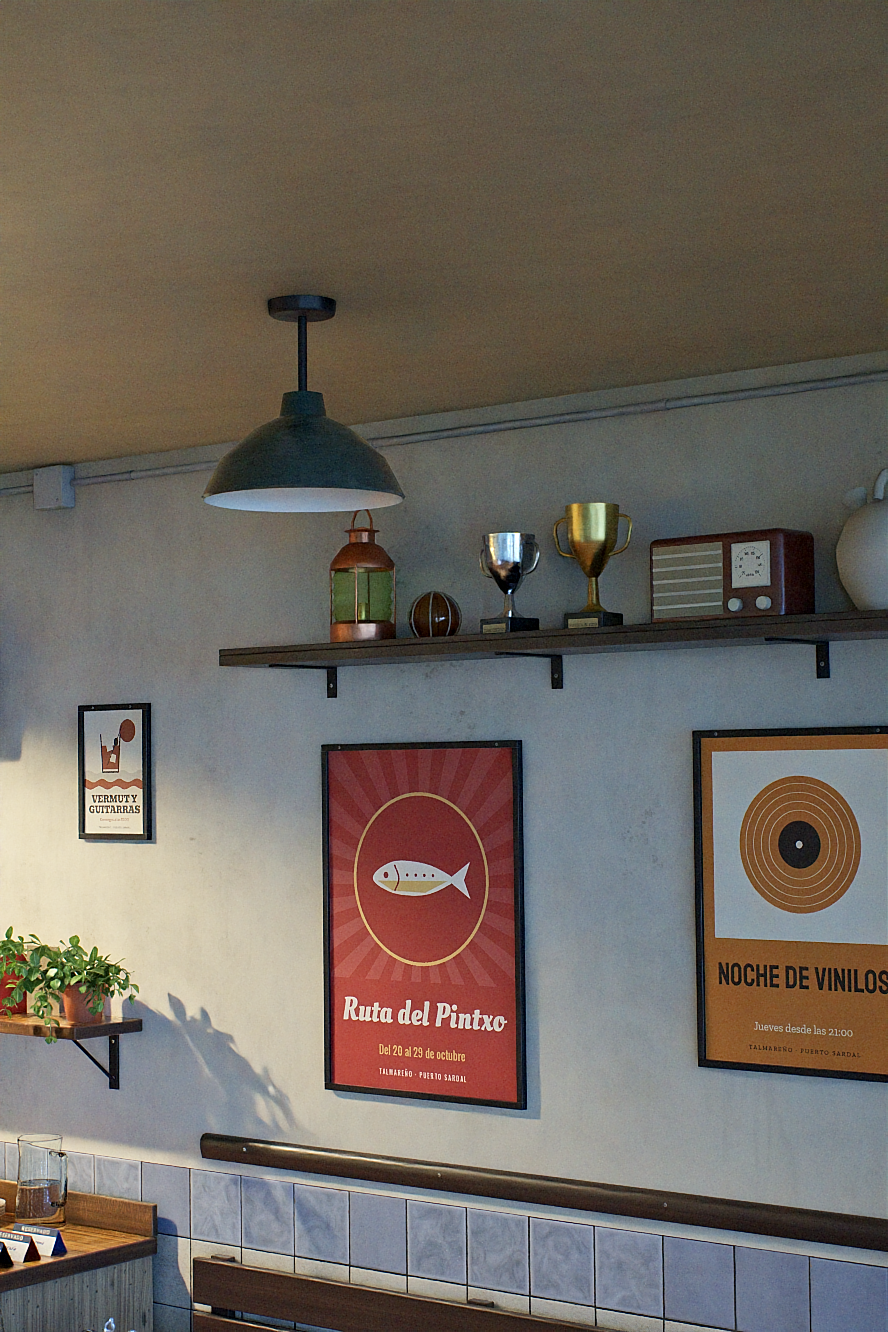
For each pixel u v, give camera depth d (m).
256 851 4.676
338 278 3.196
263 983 4.653
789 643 3.890
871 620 3.568
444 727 4.372
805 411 3.892
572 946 4.168
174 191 2.709
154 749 4.874
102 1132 4.942
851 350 3.794
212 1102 4.735
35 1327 4.536
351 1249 4.483
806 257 3.099
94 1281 4.666
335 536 4.564
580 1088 4.147
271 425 3.281
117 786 4.931
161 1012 4.838
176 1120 4.800
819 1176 3.833
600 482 4.158
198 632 4.800
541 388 4.135
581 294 3.323
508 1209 4.243
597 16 2.098
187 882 4.800
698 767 3.989
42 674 5.108
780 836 3.889
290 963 4.608
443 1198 4.341
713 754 3.979
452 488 4.377
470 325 3.544
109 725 4.953
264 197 2.742
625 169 2.634
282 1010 4.618
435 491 4.403
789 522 3.906
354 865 4.496
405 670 4.438
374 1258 4.445
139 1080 4.874
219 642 4.760
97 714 4.978
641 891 4.076
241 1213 4.674
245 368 3.896
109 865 4.952
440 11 2.079
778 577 3.729
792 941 3.869
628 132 2.481
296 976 4.596
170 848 4.835
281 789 4.637
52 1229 4.636
